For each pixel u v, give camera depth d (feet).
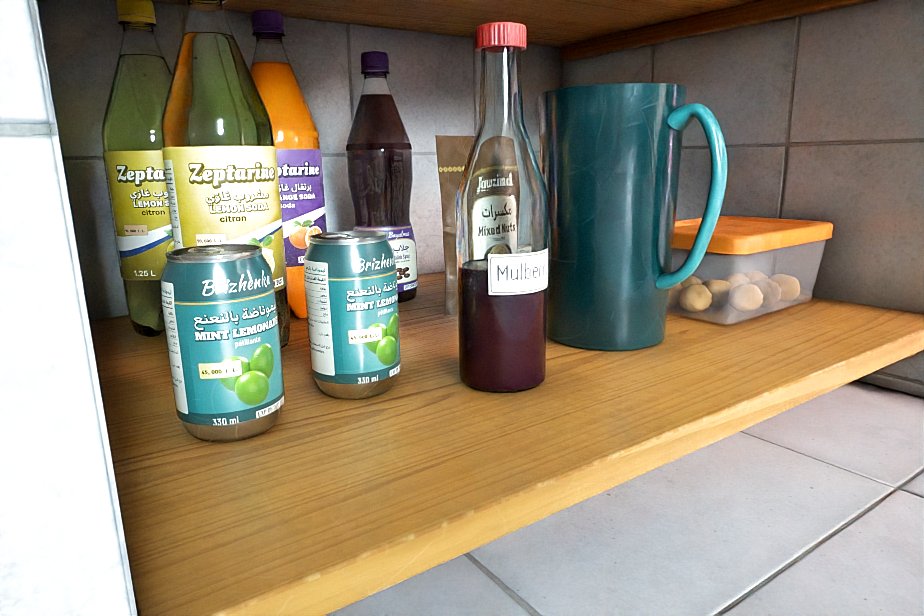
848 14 2.173
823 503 1.527
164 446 1.233
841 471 1.678
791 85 2.370
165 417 1.376
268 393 1.257
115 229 1.949
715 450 1.812
